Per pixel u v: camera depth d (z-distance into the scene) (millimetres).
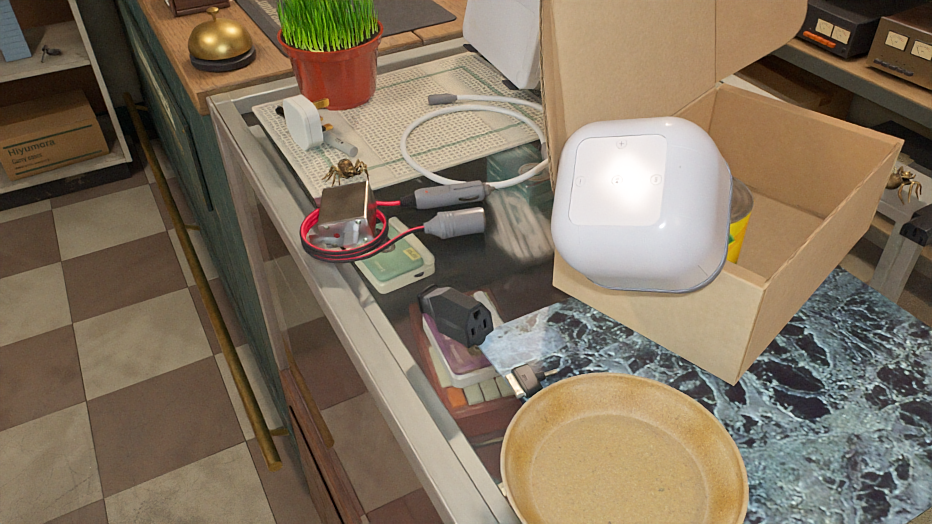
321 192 734
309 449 1154
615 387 510
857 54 2010
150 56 1653
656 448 486
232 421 1716
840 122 637
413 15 1089
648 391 505
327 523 1255
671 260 426
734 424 506
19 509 1549
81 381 1820
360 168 744
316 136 778
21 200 2400
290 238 695
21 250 2230
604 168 443
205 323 1970
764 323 519
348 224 645
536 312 595
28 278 2128
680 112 656
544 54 451
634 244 426
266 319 1134
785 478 473
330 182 747
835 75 1969
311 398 1155
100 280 2115
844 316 585
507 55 863
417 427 522
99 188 2483
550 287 1346
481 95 873
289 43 822
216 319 1729
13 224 2334
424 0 1135
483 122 836
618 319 583
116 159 2436
